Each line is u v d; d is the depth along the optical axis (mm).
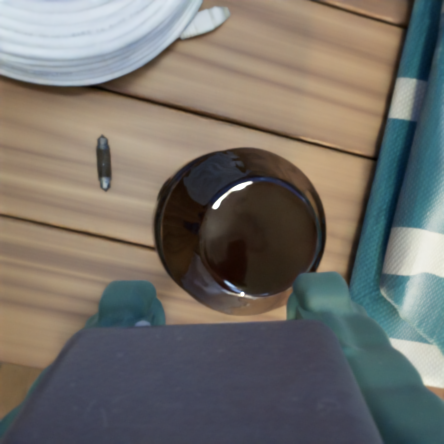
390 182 339
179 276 263
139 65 305
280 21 343
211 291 250
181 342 59
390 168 340
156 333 62
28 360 330
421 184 312
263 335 60
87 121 329
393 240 322
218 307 265
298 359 54
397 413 106
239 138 343
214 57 338
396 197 338
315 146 350
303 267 244
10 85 322
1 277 326
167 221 262
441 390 369
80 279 332
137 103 333
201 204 241
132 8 274
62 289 331
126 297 157
